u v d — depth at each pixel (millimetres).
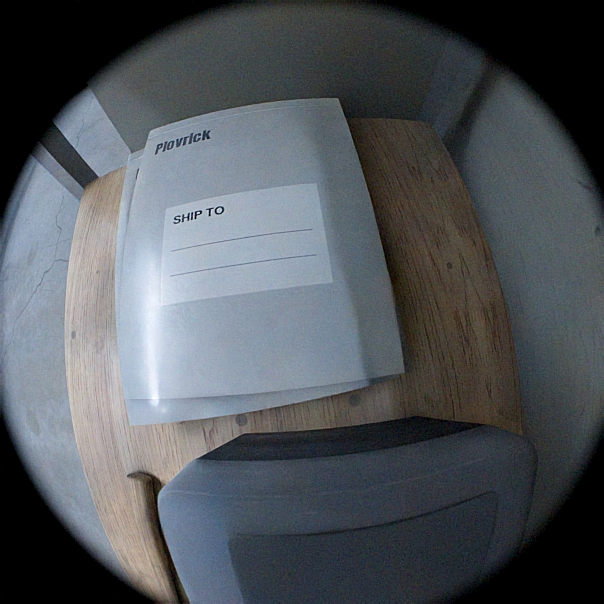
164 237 257
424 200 326
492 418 275
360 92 407
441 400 280
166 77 292
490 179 352
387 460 134
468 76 237
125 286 249
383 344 242
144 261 253
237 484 116
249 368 236
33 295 502
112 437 265
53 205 556
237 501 103
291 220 260
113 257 308
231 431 273
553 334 280
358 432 226
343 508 100
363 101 431
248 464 145
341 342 241
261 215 261
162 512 97
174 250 254
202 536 94
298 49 300
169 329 240
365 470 125
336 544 93
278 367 236
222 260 252
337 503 101
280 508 100
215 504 100
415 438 167
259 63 318
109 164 575
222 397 239
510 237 345
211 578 88
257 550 92
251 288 248
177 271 250
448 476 104
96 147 595
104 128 613
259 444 205
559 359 268
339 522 97
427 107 346
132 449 264
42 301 499
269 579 88
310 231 258
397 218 320
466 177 415
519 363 363
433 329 295
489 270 310
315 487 111
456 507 95
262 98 399
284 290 248
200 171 273
